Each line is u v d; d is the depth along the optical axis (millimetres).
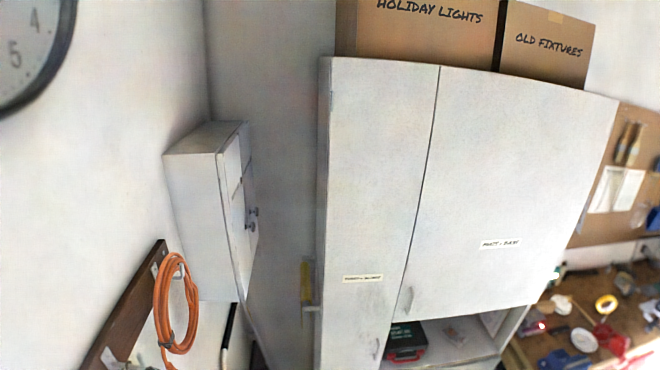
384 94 592
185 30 694
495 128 637
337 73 567
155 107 574
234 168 733
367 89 585
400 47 604
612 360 941
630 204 1286
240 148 806
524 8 581
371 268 813
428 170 680
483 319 1273
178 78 684
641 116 1026
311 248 1284
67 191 323
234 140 729
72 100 321
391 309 903
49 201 289
